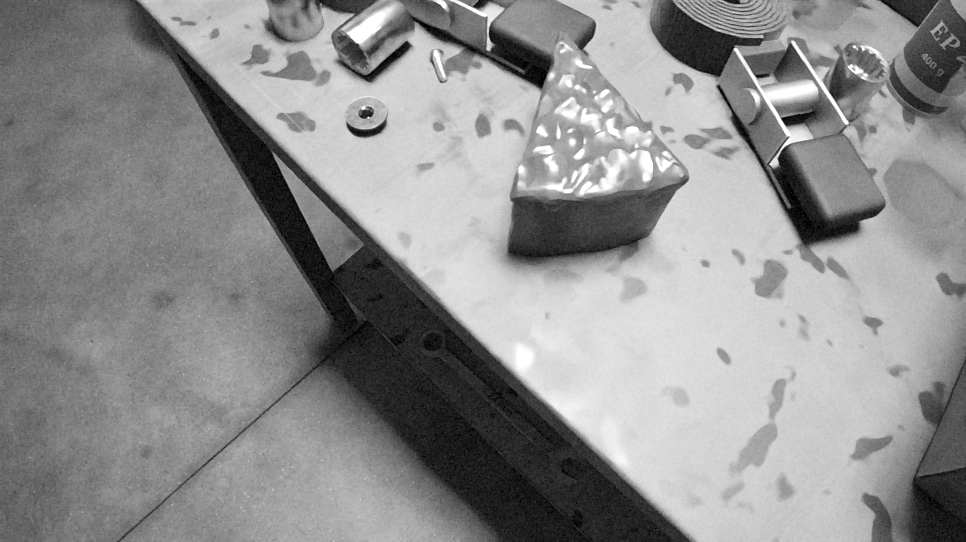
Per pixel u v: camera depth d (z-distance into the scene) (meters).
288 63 0.376
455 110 0.363
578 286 0.316
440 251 0.321
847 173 0.318
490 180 0.342
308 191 1.199
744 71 0.347
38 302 1.068
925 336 0.309
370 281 0.888
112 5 1.432
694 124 0.366
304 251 0.779
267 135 0.355
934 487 0.260
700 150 0.358
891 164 0.361
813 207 0.314
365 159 0.345
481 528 0.938
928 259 0.331
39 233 1.134
